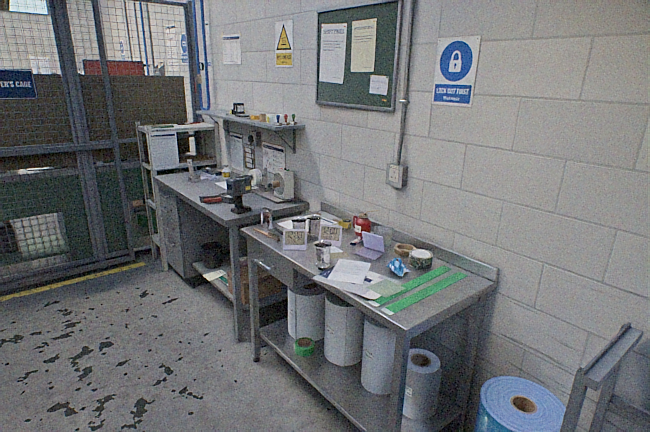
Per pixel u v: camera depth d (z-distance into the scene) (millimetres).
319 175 2574
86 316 2925
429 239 1990
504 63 1548
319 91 2398
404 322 1425
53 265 3665
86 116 3294
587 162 1395
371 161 2195
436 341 2082
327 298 2147
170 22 3937
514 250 1661
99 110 3340
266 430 2029
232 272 2525
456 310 1643
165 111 3589
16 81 2844
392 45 1923
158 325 2841
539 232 1568
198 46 3460
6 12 5222
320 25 2282
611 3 1260
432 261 1899
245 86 3071
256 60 2884
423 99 1862
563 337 1574
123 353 2553
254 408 2159
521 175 1580
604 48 1296
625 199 1330
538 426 1410
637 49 1233
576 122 1398
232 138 3389
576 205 1448
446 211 1882
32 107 3061
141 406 2155
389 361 1938
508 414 1458
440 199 1895
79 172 3290
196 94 3695
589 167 1393
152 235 3748
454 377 2036
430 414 1869
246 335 2755
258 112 2998
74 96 3122
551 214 1521
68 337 2693
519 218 1619
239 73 3103
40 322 2844
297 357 2248
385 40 1949
